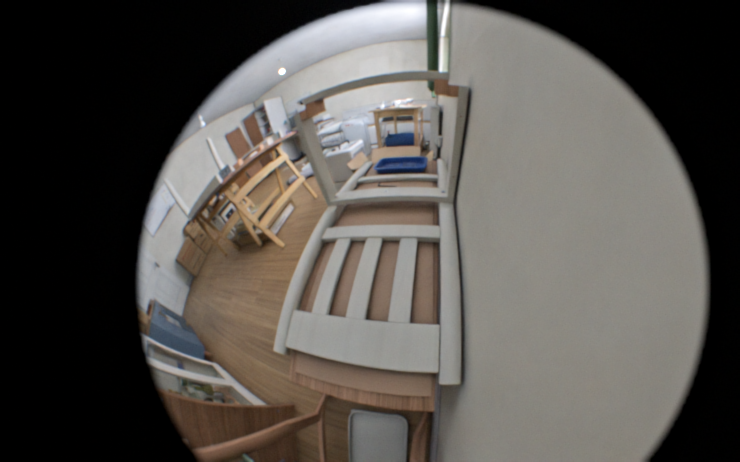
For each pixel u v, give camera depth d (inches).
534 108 2.06
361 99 66.66
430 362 10.40
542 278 3.54
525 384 3.55
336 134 62.99
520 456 2.32
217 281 33.96
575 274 2.37
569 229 2.45
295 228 43.83
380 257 15.34
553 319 2.99
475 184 9.34
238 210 23.97
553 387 2.44
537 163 3.03
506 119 3.76
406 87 60.87
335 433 19.30
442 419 16.25
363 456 16.68
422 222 17.62
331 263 14.30
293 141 84.28
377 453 17.55
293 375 9.95
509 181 4.90
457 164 13.25
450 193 16.56
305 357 10.73
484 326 7.69
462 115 8.55
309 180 62.72
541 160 2.82
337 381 10.10
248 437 3.86
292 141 83.06
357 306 12.34
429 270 14.69
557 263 2.95
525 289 4.36
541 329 3.40
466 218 12.31
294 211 49.08
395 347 10.85
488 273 7.62
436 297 13.66
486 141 6.33
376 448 18.08
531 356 3.62
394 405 9.66
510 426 3.50
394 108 31.18
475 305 9.50
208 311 27.07
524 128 2.97
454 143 11.22
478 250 9.30
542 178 3.02
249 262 37.79
